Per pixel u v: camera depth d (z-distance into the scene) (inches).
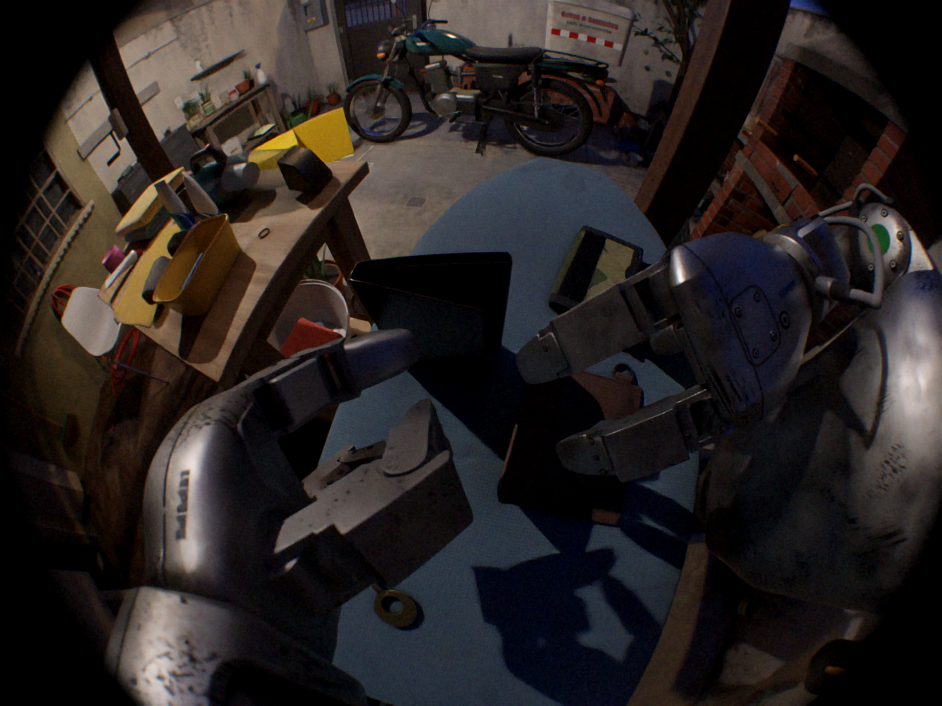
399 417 9.11
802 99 13.07
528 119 61.47
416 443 3.34
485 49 45.10
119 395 39.88
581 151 77.00
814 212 17.85
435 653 5.82
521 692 5.04
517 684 5.23
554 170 15.13
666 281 4.08
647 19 45.18
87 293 22.95
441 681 5.28
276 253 14.21
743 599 23.75
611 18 26.98
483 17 63.76
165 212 17.46
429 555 2.75
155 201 15.38
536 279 11.41
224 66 42.87
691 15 33.32
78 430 26.99
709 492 8.44
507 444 8.81
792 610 13.64
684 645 24.40
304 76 84.42
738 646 18.92
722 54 5.67
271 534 2.08
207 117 49.82
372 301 6.59
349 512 2.36
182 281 12.45
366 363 4.82
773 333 3.21
